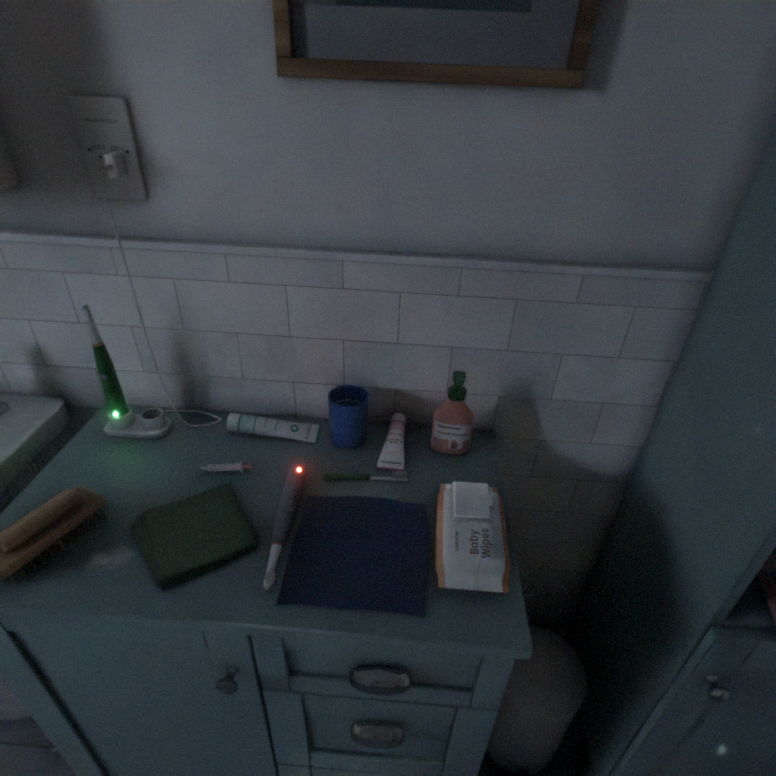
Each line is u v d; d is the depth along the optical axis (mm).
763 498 659
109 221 848
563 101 708
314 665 717
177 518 767
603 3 646
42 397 1022
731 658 761
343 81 713
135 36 701
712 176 747
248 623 641
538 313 862
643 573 962
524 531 1160
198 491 832
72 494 730
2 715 1259
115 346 959
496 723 1134
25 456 914
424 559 728
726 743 920
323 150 765
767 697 826
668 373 908
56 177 815
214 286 877
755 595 787
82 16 692
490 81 681
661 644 882
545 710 1029
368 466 898
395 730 776
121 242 840
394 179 780
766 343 672
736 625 750
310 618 650
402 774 885
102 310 918
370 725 778
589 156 744
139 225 849
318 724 817
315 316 895
